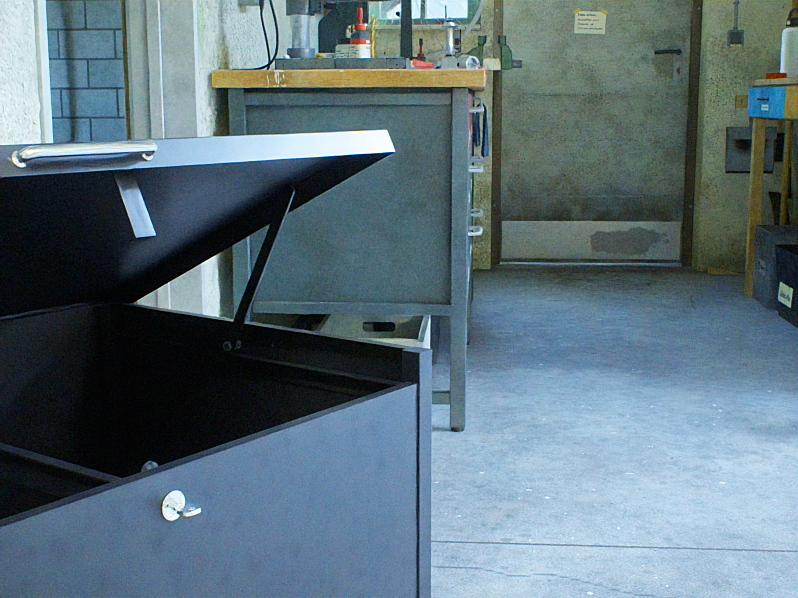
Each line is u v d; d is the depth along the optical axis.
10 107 1.605
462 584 1.989
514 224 5.765
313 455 0.915
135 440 1.295
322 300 2.889
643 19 5.547
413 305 2.845
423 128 2.796
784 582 1.994
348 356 1.090
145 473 0.780
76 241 1.007
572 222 5.740
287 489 0.893
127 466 1.310
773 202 5.417
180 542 0.805
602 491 2.456
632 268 5.642
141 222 0.804
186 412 1.238
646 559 2.094
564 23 5.579
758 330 4.140
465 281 2.824
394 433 1.003
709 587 1.974
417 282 2.862
